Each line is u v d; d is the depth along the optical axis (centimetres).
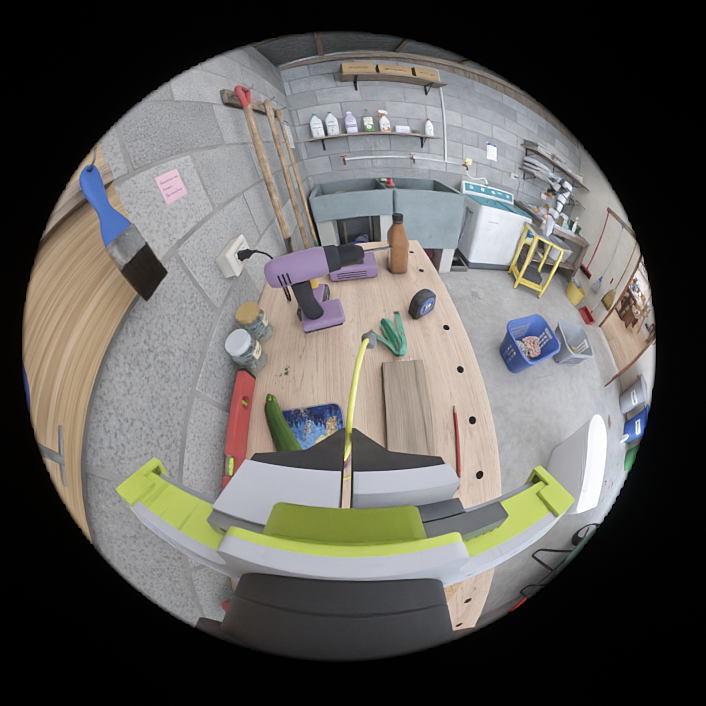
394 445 32.7
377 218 152.7
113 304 13.5
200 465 28.7
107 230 7.5
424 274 58.3
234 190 43.6
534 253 149.1
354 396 11.1
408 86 50.3
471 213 139.5
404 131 95.8
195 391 32.9
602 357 82.6
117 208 9.5
